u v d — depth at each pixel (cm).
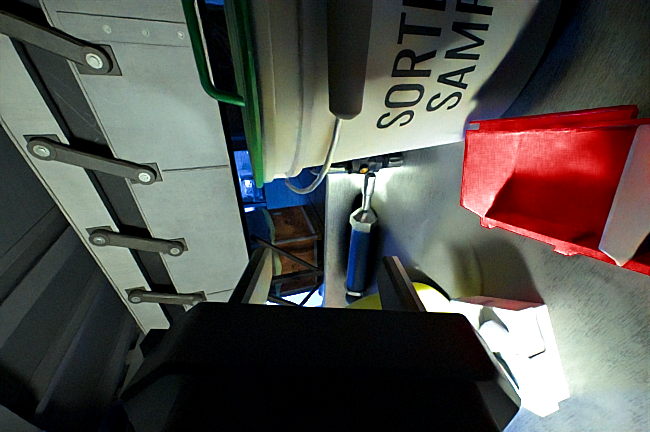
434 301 38.7
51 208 199.1
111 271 140.6
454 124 24.0
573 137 20.2
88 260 230.5
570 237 19.5
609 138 18.3
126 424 247.3
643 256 16.3
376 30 15.3
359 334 8.1
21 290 140.5
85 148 115.3
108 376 226.9
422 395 6.9
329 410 6.3
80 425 194.5
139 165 116.2
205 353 7.0
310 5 13.0
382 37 15.7
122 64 97.0
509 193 25.8
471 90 20.9
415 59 17.2
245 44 12.4
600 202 19.3
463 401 6.8
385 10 15.0
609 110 13.0
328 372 7.0
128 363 255.1
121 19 90.3
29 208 181.0
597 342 21.1
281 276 287.5
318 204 459.1
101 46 92.4
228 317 8.1
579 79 19.6
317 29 14.1
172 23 94.5
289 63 14.5
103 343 232.4
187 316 8.3
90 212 121.2
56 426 175.0
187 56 101.3
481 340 8.9
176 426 5.7
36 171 106.1
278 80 14.9
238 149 355.0
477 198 24.8
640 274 18.1
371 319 8.6
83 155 104.7
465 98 21.4
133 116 106.4
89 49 88.9
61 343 185.2
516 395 8.1
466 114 23.2
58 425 176.5
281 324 8.1
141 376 7.1
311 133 18.8
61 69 100.0
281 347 7.4
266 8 12.3
